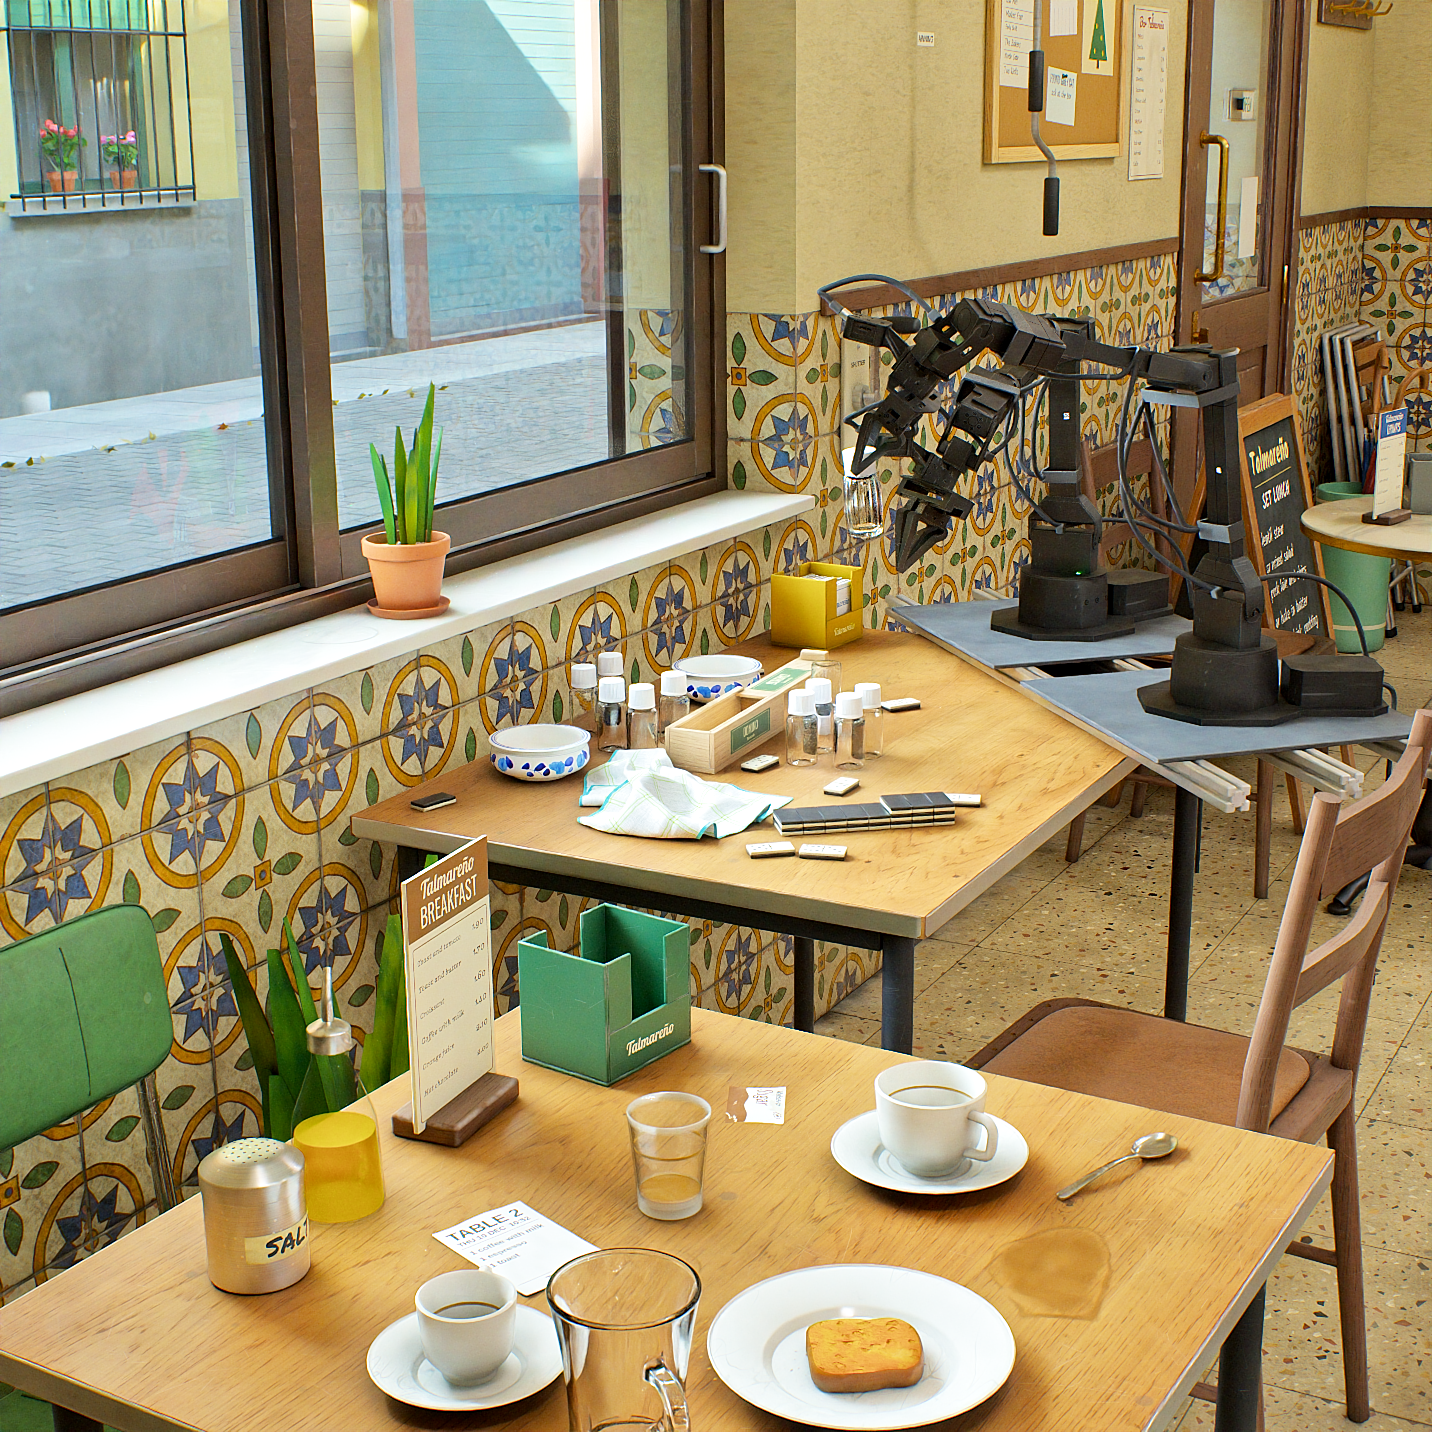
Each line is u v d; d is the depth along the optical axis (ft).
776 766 8.553
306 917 8.068
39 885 6.846
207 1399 4.335
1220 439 8.557
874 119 11.515
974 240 12.918
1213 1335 4.551
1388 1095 11.249
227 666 7.783
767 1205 5.106
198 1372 4.430
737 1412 4.284
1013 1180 5.213
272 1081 7.027
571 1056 5.787
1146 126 15.419
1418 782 7.664
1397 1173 10.416
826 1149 5.381
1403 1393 8.608
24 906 6.799
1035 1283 4.746
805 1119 5.544
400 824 7.891
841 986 12.510
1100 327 15.095
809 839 7.689
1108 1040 8.243
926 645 10.478
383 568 8.449
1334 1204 8.242
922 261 12.286
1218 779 7.996
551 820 7.920
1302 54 18.806
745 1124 5.519
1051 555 10.222
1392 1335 9.024
